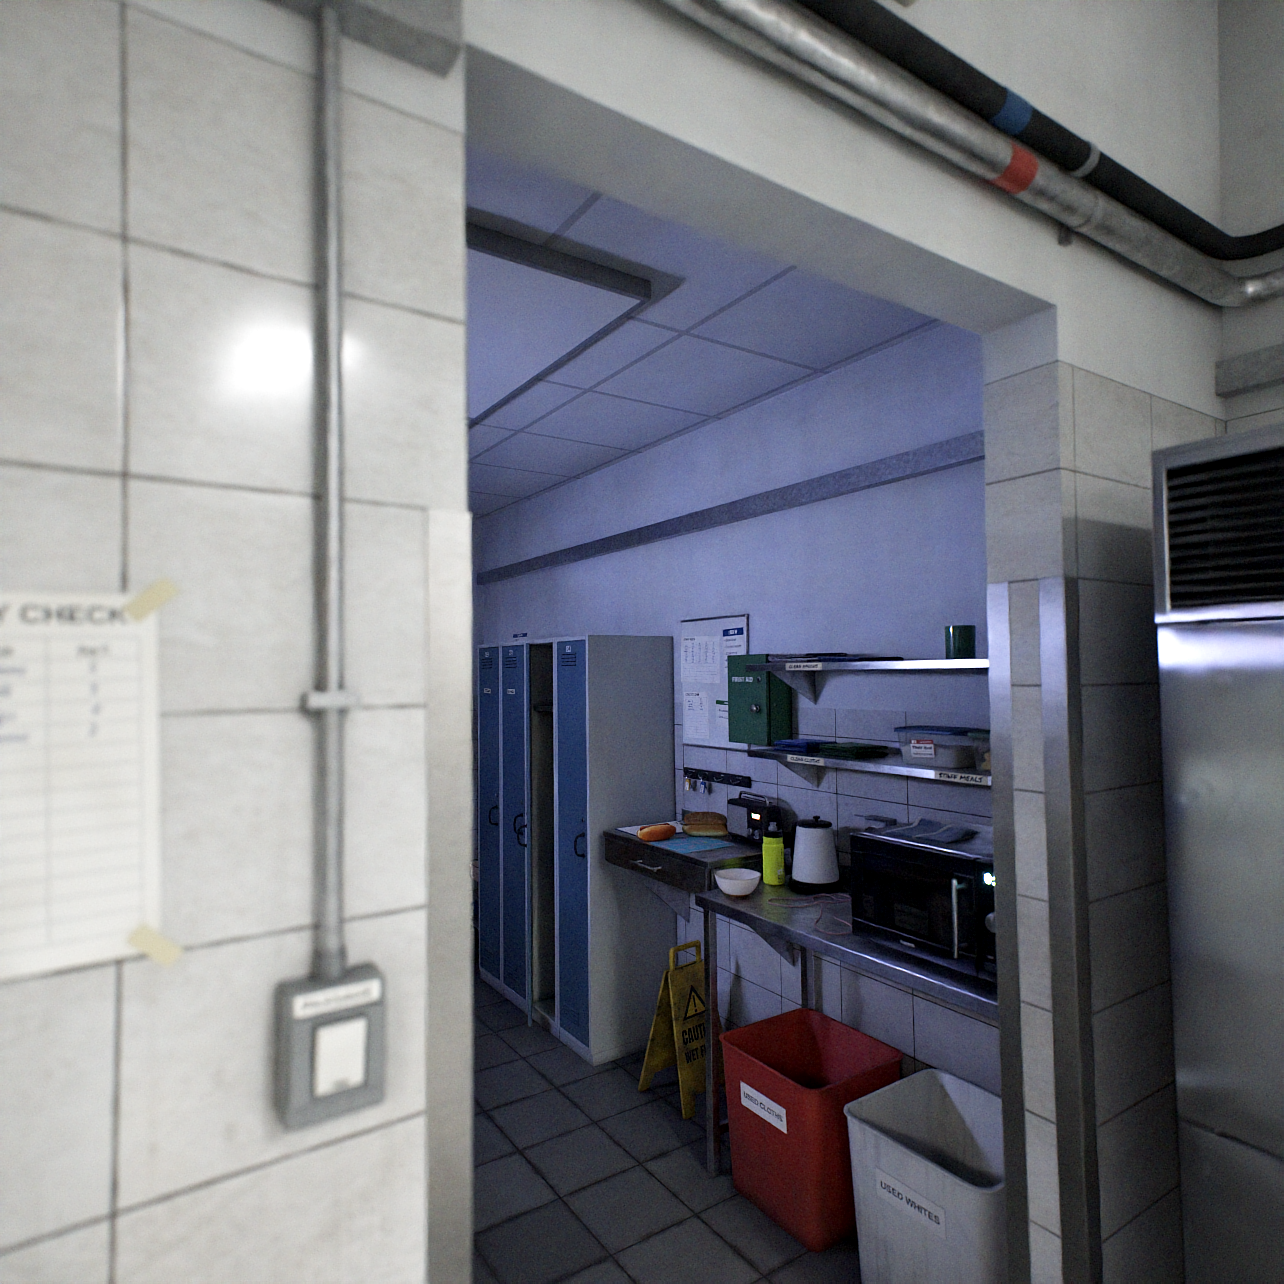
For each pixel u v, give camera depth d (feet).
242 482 2.385
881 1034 8.800
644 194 3.719
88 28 2.220
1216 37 6.254
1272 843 3.843
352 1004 2.364
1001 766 5.175
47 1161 2.090
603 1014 11.153
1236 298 5.861
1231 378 6.006
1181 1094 4.162
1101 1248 4.812
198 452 2.325
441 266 2.749
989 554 5.263
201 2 2.374
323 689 2.422
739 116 3.527
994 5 4.628
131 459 2.235
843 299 7.631
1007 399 5.172
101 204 2.219
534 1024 12.391
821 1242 7.499
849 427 9.236
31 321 2.125
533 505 15.989
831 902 8.353
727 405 10.582
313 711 2.473
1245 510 4.145
